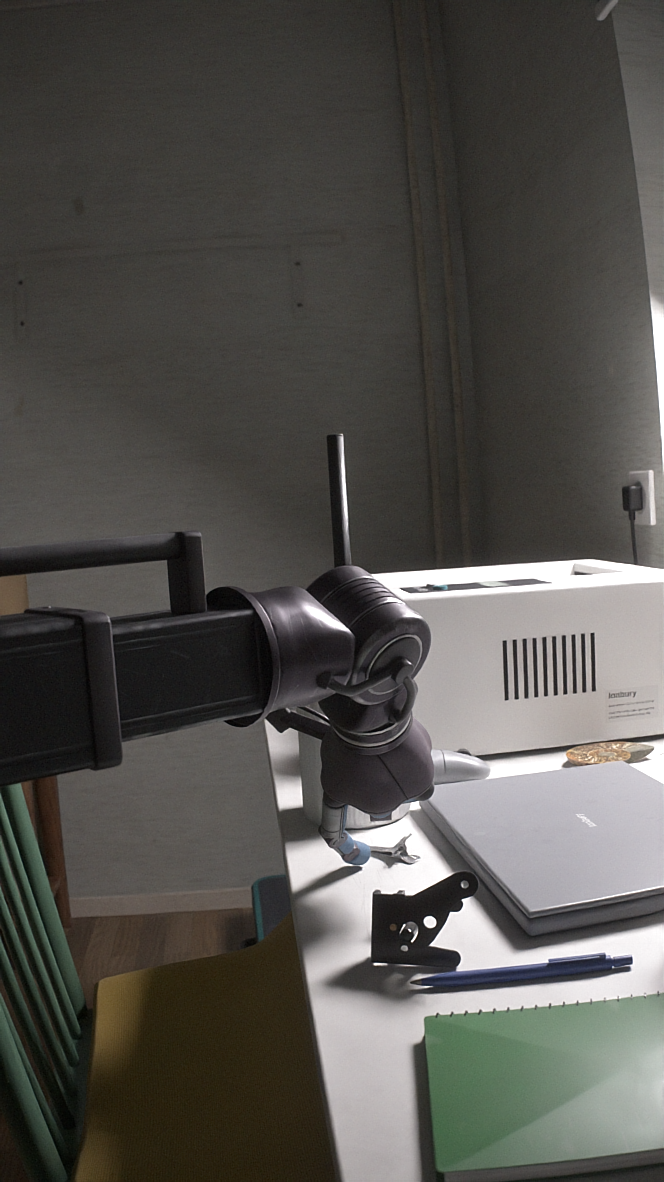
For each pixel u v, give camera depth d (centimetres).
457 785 95.8
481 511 253.1
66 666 47.1
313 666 57.5
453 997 57.3
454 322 242.1
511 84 191.2
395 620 60.6
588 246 161.7
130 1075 91.0
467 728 111.9
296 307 245.2
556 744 113.2
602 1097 42.7
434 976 58.8
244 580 248.8
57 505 243.2
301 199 243.3
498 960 61.8
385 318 247.4
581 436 175.6
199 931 239.2
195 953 226.1
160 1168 73.4
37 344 239.9
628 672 113.3
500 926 67.2
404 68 236.1
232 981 108.8
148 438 244.2
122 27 235.3
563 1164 38.1
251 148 241.1
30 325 239.3
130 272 240.7
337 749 71.1
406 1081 48.1
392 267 246.6
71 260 239.1
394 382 248.8
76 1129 85.8
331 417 248.0
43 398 241.0
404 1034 53.3
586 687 112.9
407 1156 41.3
